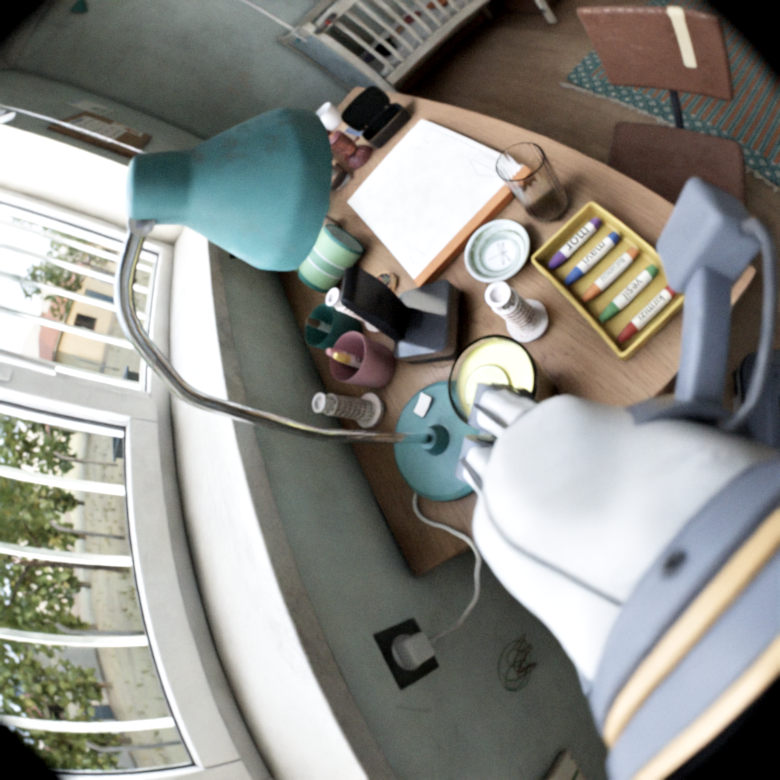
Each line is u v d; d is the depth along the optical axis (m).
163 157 0.149
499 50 1.472
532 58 1.300
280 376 0.600
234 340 0.582
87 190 0.742
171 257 0.975
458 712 0.303
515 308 0.353
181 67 1.292
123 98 1.256
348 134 0.843
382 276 0.590
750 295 0.633
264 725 0.269
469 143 0.518
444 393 0.456
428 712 0.287
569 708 0.383
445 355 0.462
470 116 0.550
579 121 1.100
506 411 0.110
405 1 1.388
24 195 0.611
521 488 0.062
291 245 0.196
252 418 0.265
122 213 0.859
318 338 0.631
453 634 0.409
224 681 0.331
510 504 0.062
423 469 0.451
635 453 0.052
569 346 0.376
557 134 1.172
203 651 0.348
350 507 0.484
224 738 0.250
